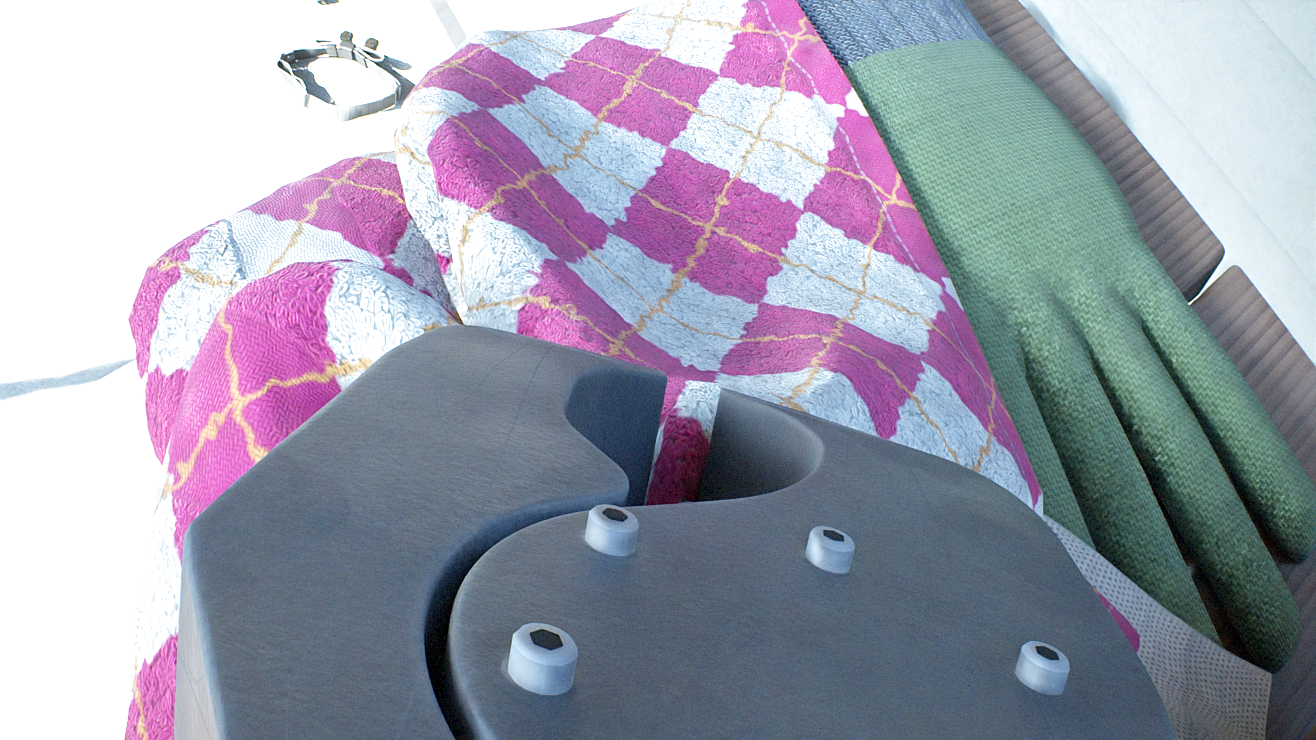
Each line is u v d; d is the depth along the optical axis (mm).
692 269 243
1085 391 262
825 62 298
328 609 50
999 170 287
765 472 117
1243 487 264
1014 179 287
